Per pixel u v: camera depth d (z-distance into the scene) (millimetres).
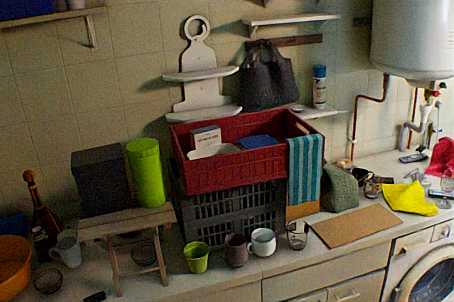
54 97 1425
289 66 1594
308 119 1805
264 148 1225
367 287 1534
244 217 1366
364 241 1383
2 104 1374
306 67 1689
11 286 1181
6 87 1354
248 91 1569
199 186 1224
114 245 1389
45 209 1452
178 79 1437
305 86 1727
